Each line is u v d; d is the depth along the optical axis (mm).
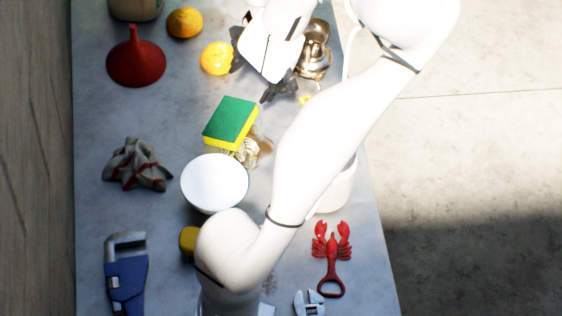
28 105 1151
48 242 1249
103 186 1692
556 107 3024
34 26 1257
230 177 1696
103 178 1697
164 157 1738
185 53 1881
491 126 2958
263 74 1599
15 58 1052
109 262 1583
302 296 1588
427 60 1136
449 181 2828
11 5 1052
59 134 1501
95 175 1704
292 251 1652
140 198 1685
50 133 1372
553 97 3046
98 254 1616
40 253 1156
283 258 1642
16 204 991
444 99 3003
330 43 1928
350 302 1606
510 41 3167
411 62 1141
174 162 1734
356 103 1165
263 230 1239
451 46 3132
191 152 1750
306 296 1605
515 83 3066
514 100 3025
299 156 1189
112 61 1827
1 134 916
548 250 2723
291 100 1838
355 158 1612
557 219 2786
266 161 1753
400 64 1153
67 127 1655
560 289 2655
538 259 2704
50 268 1251
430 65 3077
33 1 1267
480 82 3055
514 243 2727
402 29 1098
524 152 2913
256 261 1253
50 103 1403
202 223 1667
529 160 2897
